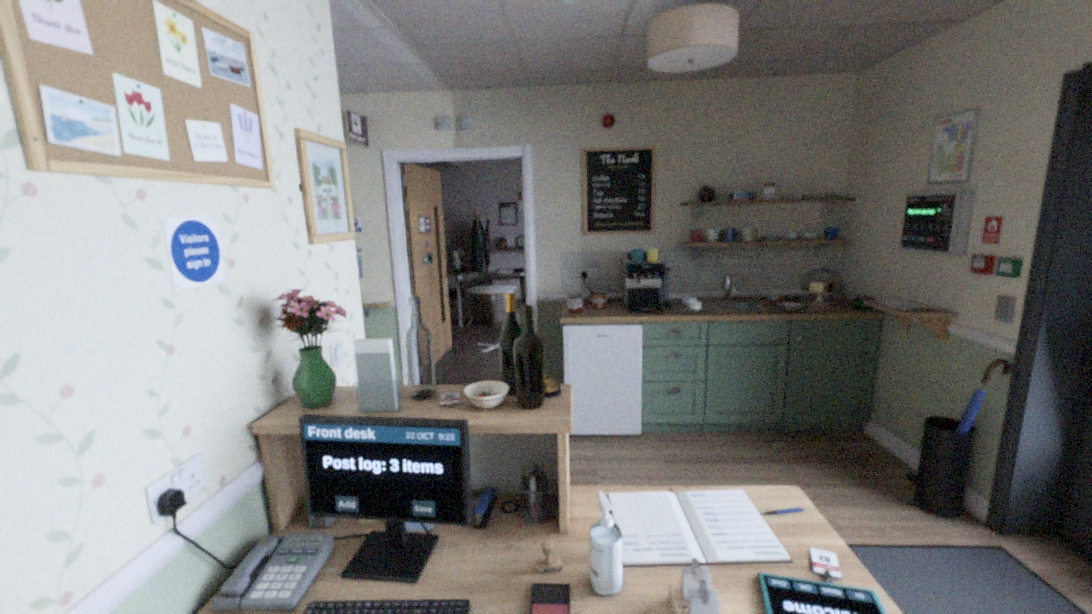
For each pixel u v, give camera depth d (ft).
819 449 10.454
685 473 9.658
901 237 9.443
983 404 7.944
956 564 7.007
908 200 9.226
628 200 12.080
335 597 3.667
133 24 3.162
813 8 7.545
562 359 10.976
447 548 4.171
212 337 3.840
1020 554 7.204
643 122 11.729
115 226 3.042
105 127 2.947
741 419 11.071
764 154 11.739
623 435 11.358
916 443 9.525
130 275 3.139
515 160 22.657
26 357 2.535
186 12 3.602
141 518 3.187
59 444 2.690
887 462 9.855
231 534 4.013
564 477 4.205
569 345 10.583
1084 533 7.177
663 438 11.154
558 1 7.039
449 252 21.712
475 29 8.019
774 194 11.456
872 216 10.796
